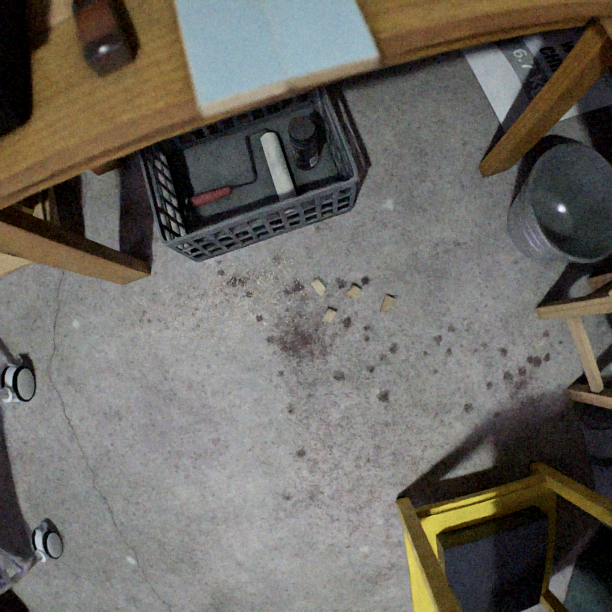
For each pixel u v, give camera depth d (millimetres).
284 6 385
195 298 1286
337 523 1167
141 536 1182
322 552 1154
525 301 1237
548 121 936
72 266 979
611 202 1063
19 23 404
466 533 967
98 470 1220
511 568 886
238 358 1255
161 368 1260
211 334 1269
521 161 1301
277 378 1241
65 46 414
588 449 1082
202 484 1203
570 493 871
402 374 1226
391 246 1282
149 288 1298
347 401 1222
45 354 1282
